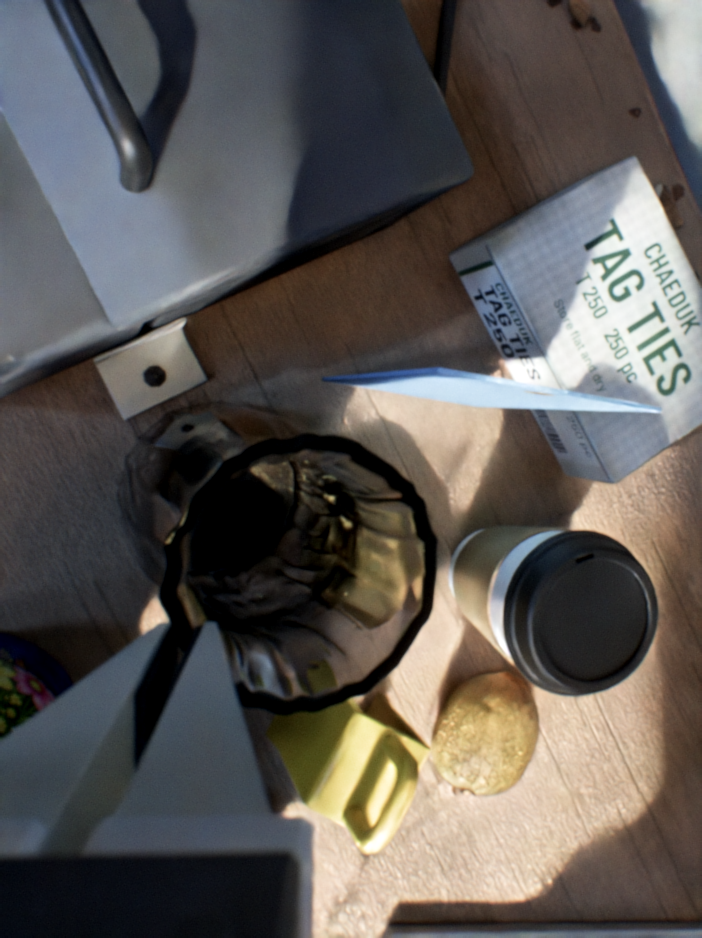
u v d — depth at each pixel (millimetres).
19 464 384
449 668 447
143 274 287
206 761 144
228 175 288
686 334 439
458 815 446
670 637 490
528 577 352
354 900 428
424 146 316
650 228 434
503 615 355
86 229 287
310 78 298
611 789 475
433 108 324
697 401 440
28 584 384
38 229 296
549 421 449
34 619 384
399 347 442
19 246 294
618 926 468
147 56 280
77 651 389
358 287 436
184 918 92
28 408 385
